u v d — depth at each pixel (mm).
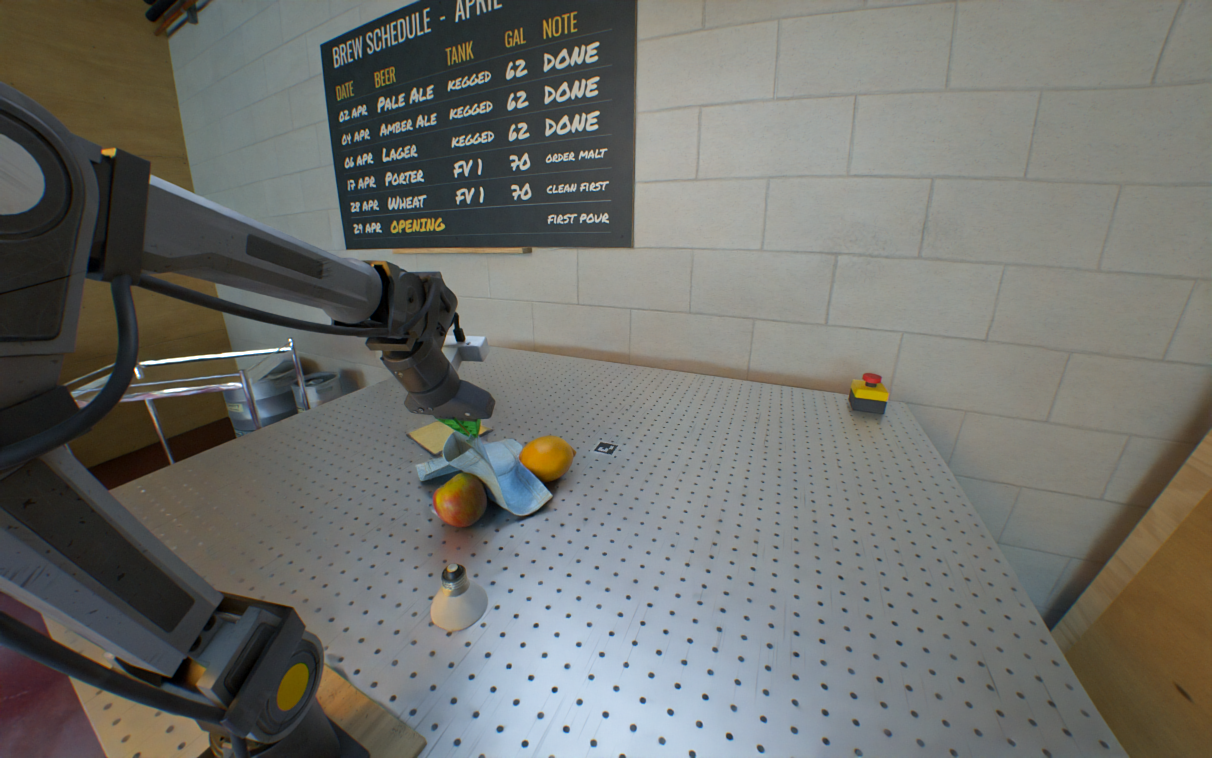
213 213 189
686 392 1013
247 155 2096
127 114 2085
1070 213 813
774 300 1173
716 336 1280
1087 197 789
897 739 288
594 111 1214
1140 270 779
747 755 288
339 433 811
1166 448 837
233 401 1954
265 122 1946
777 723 309
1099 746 263
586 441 781
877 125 938
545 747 298
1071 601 1022
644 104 1163
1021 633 361
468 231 1554
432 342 429
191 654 178
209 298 186
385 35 1453
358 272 309
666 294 1310
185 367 1484
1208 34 638
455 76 1379
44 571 123
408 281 365
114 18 1933
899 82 889
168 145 2307
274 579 450
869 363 1108
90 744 878
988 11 770
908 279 1008
